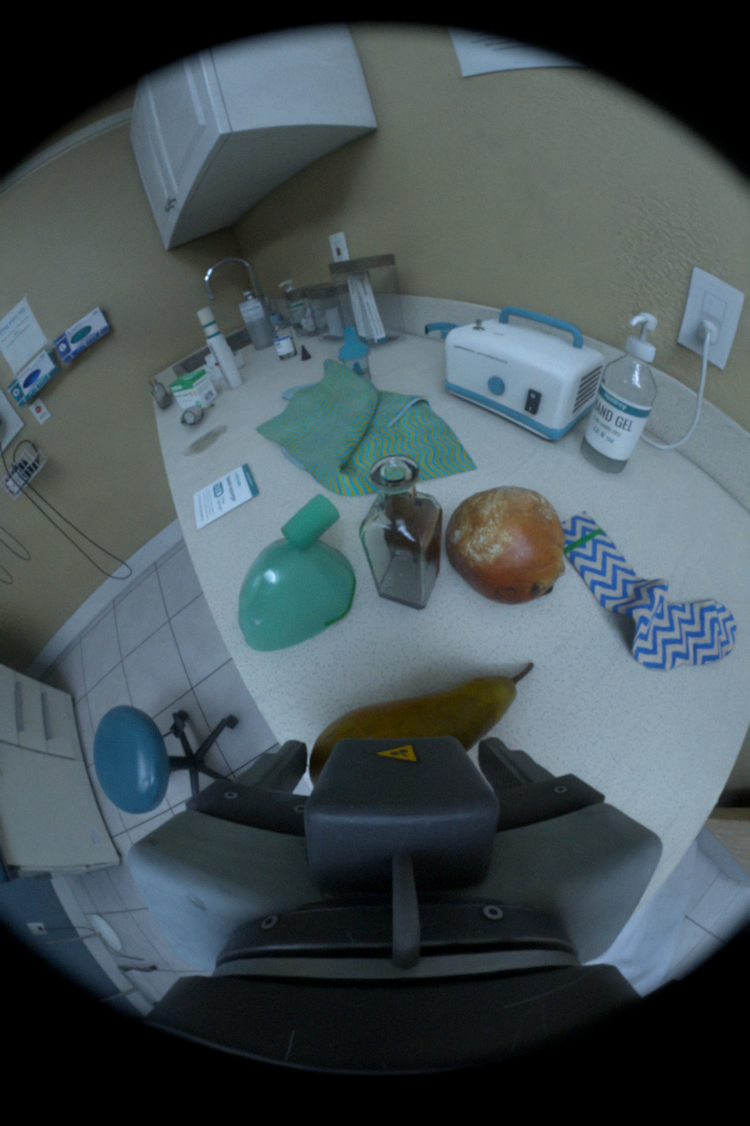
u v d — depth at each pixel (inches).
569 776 2.40
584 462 11.78
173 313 34.87
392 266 19.73
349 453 13.22
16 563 34.38
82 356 27.87
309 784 6.75
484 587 8.42
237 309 41.98
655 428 12.07
